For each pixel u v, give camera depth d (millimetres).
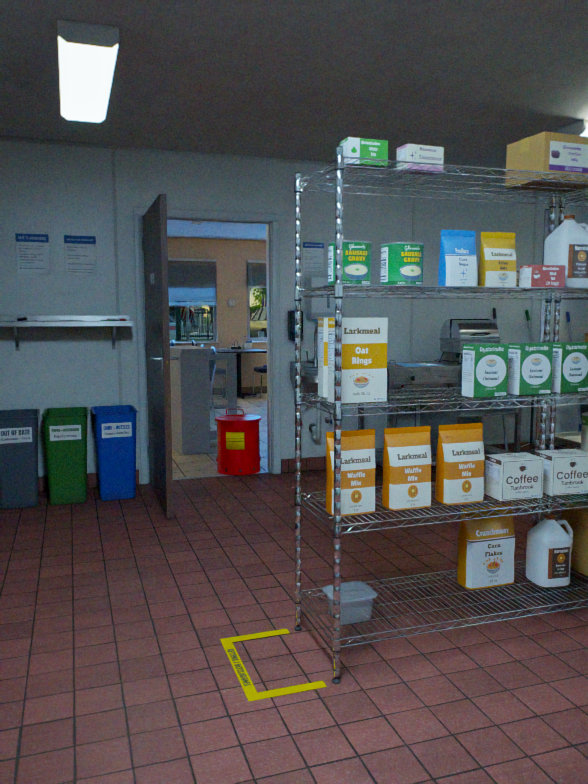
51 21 2846
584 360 2713
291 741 2058
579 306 6324
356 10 2738
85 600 3075
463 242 2491
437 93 3754
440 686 2362
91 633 2757
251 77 3498
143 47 3113
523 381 2603
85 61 3069
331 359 2372
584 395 2607
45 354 4878
